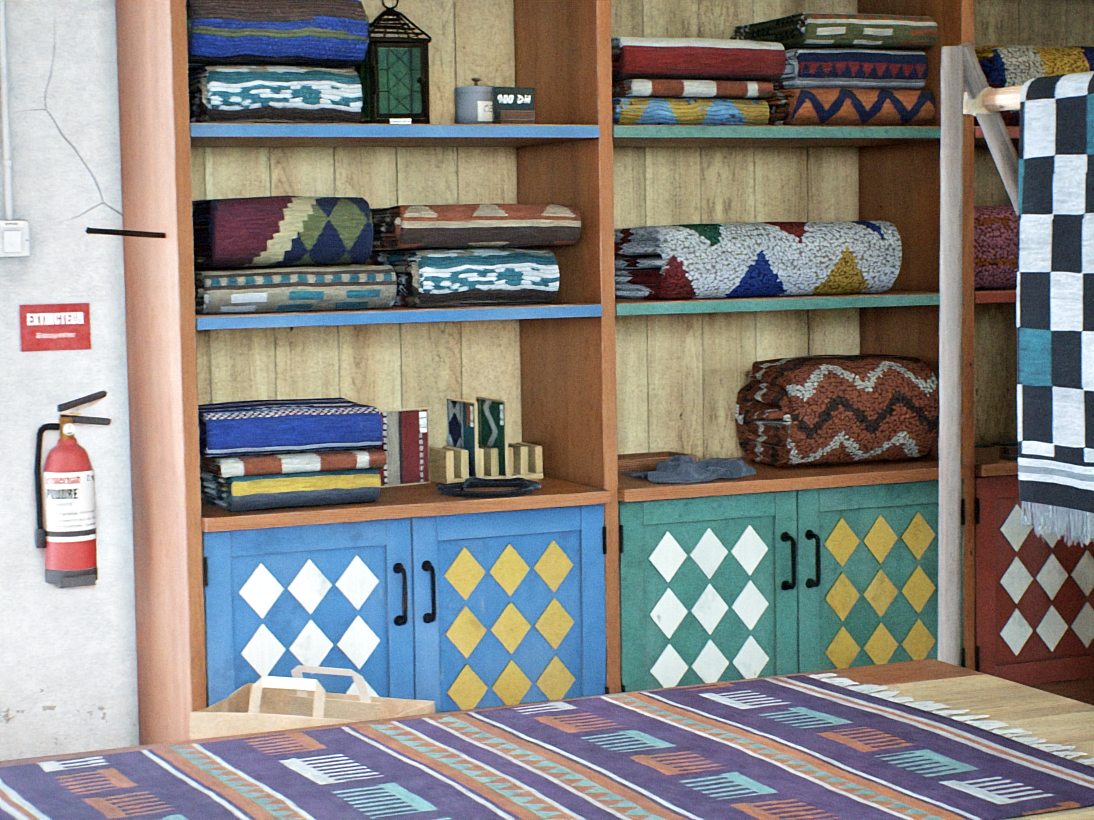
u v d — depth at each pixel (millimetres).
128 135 4688
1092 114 3439
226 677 4467
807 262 4992
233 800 2794
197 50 4427
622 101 4801
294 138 4506
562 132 4683
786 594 4983
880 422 5118
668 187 5291
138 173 4625
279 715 3744
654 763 2950
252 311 4513
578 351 4869
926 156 5228
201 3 4412
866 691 3393
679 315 5326
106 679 4840
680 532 4873
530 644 4744
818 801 2739
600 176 4730
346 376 4995
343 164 4958
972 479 5169
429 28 5019
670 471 5017
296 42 4493
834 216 5481
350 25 4530
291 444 4540
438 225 4622
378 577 4593
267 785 2868
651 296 4924
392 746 3075
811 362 5156
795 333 5459
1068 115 3494
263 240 4504
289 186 4911
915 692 3399
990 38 5632
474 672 4692
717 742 3065
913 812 2680
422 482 4947
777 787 2812
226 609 4457
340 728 3194
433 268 4648
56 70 4707
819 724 3166
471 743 3085
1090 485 3482
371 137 4521
